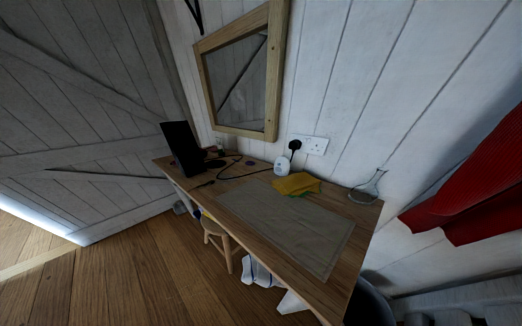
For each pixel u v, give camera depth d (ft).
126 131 2.695
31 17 1.634
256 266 2.522
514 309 0.968
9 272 2.736
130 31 2.164
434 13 0.784
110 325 2.055
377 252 1.843
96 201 2.908
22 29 1.632
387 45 0.948
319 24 1.119
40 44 1.744
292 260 0.915
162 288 2.451
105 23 1.980
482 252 1.152
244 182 1.804
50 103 1.991
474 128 0.885
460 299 1.250
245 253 2.978
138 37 2.240
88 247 3.187
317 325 2.008
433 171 1.106
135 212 3.517
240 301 2.268
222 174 2.011
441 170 1.074
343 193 1.548
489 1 0.678
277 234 1.092
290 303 1.302
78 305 2.269
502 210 0.879
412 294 1.803
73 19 1.810
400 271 1.753
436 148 1.034
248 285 2.462
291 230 1.123
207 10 1.725
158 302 2.280
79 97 2.134
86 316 2.149
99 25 1.955
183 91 3.119
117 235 3.459
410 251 1.545
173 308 2.210
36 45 1.730
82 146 2.362
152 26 2.365
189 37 2.169
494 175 0.689
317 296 0.745
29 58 1.715
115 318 2.120
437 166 1.078
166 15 2.274
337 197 1.487
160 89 2.735
